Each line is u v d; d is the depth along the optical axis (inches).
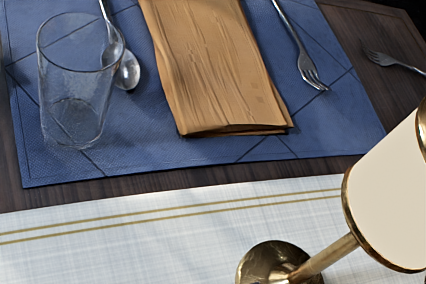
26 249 14.21
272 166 18.53
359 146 20.54
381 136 21.26
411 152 8.18
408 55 25.17
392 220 9.11
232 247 16.64
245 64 19.11
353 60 22.97
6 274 13.77
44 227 14.62
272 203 17.83
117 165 16.11
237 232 16.90
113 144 16.38
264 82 19.10
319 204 18.60
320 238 18.07
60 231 14.76
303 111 20.11
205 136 17.76
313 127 19.96
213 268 16.12
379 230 9.54
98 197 15.64
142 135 16.90
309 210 18.33
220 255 16.37
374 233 9.70
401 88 23.61
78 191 15.47
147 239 15.66
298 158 19.06
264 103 18.68
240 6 20.65
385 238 9.55
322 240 18.07
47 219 14.74
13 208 14.54
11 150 15.16
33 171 15.04
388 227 9.30
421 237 8.90
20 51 16.44
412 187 8.33
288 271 15.71
